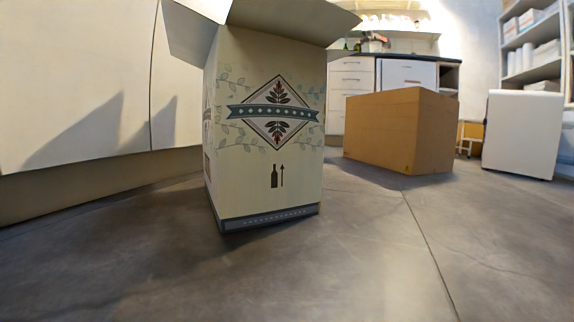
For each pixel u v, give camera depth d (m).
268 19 0.219
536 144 0.684
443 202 0.424
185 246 0.235
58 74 0.202
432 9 1.679
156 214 0.314
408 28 1.839
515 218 0.306
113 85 0.307
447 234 0.276
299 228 0.310
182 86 0.487
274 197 0.311
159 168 0.515
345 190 0.515
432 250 0.237
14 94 0.145
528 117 0.700
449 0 1.573
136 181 0.445
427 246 0.250
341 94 1.692
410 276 0.191
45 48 0.170
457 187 0.557
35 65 0.164
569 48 0.661
